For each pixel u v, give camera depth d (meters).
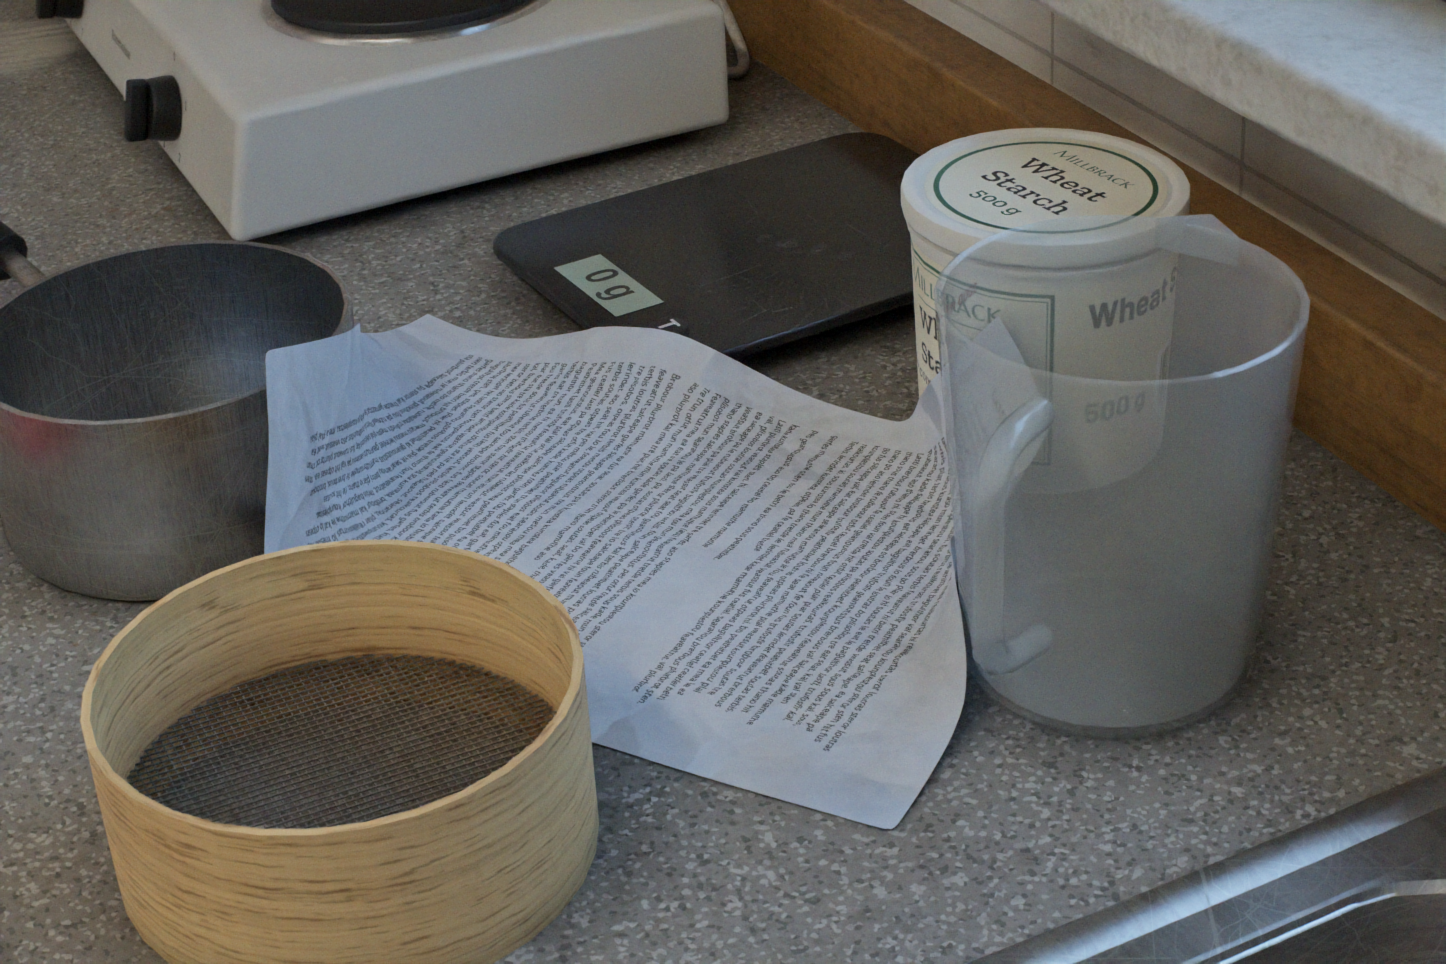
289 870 0.711
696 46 1.253
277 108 1.165
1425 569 0.914
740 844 0.797
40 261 1.206
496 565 0.824
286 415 0.901
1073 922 0.751
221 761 0.812
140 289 1.025
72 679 0.892
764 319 1.072
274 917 0.721
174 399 1.051
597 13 1.247
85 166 1.308
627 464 1.005
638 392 1.036
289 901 0.717
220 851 0.712
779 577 0.927
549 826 0.753
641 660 0.887
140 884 0.747
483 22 1.234
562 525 0.965
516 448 1.021
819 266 1.114
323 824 0.814
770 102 1.332
